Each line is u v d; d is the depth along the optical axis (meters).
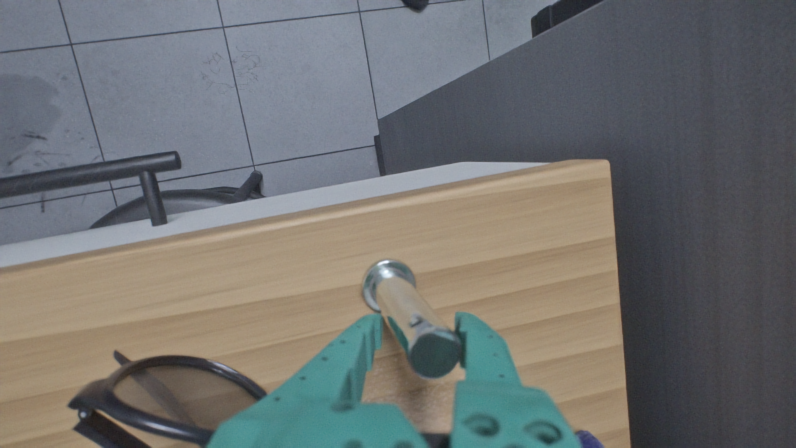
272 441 0.075
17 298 0.160
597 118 0.249
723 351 0.198
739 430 0.198
